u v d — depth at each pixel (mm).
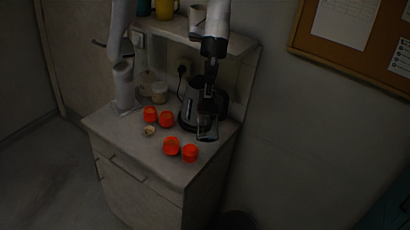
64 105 2364
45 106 2350
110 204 1596
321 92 969
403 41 690
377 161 964
